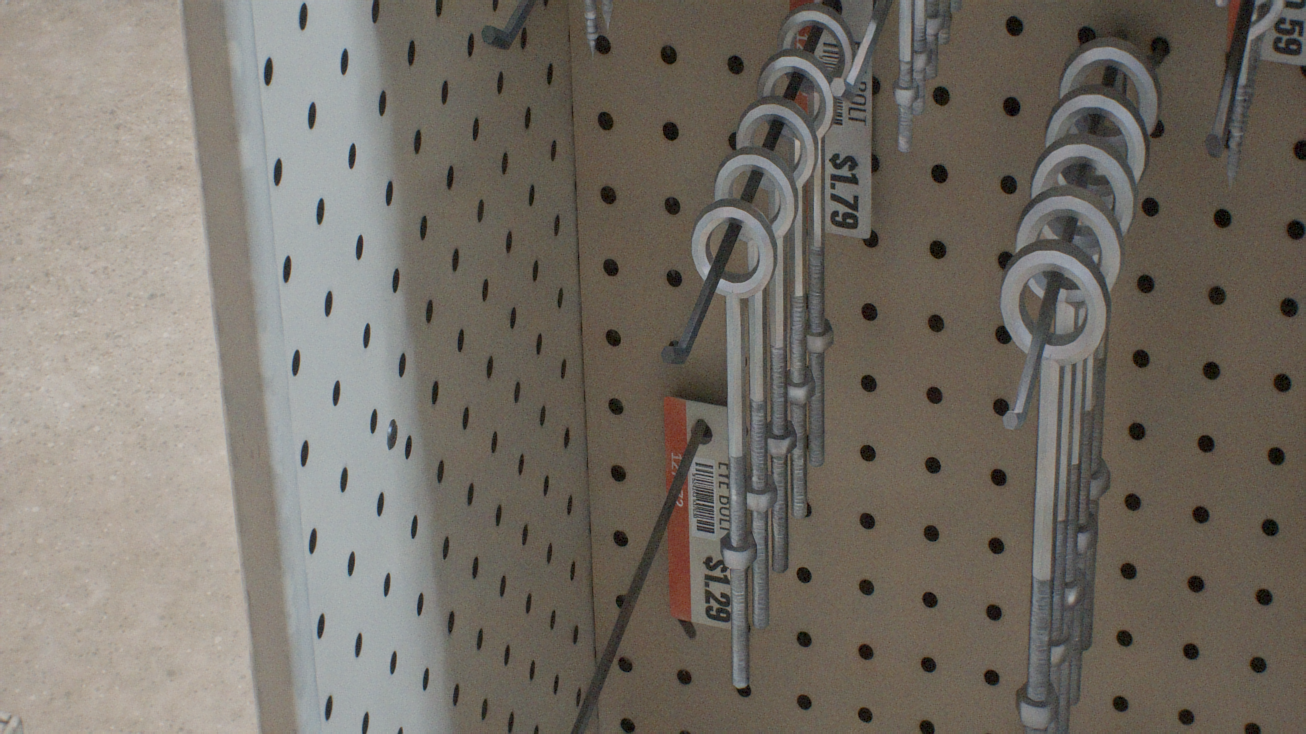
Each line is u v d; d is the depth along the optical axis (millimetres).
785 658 1160
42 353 2749
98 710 2395
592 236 1098
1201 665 1101
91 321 2783
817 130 974
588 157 1083
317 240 844
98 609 2485
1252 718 1105
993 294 1056
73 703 2403
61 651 2449
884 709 1156
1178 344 1042
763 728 1180
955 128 1031
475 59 964
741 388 930
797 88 965
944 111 1029
